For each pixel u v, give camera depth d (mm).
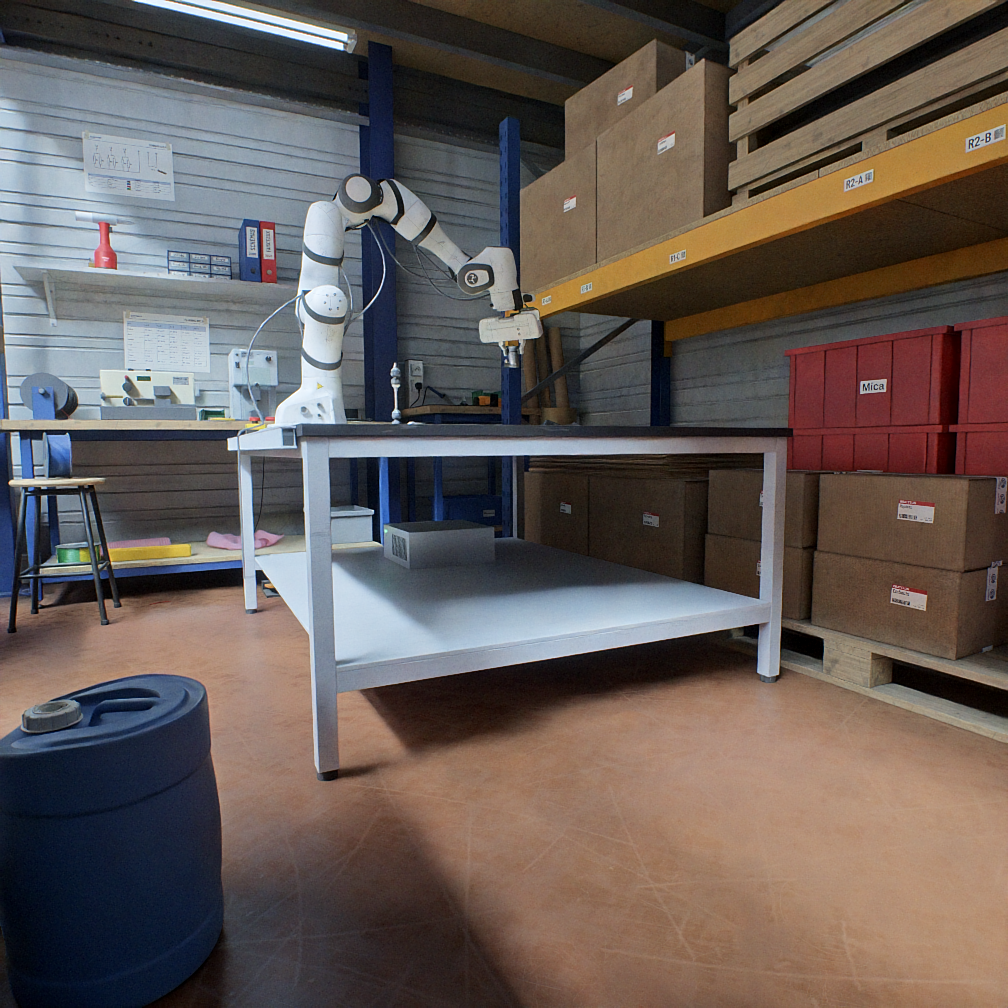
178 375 3169
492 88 4219
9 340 3261
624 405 4328
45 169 3266
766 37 1963
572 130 3122
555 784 1316
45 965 733
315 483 1276
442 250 2038
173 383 3162
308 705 1734
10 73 3165
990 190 1827
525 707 1713
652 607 1796
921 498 1635
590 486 2878
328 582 1302
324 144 3859
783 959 849
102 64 3252
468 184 4278
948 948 858
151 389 3122
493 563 2509
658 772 1359
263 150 3716
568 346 4710
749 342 3388
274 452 1678
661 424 3850
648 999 790
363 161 3946
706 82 2130
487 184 4336
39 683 1895
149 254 3509
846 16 1730
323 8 3181
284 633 2420
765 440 1779
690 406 3790
